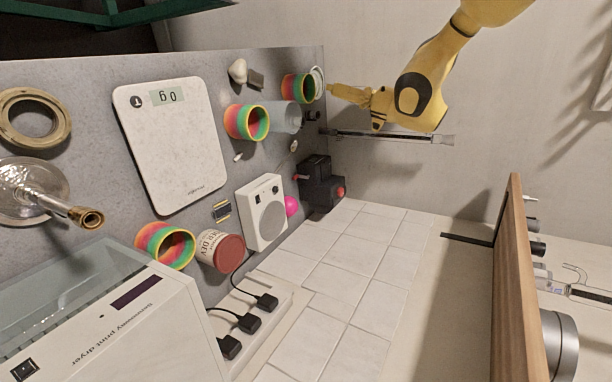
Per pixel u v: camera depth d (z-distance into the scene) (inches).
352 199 43.94
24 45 36.16
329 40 35.19
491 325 22.68
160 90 17.88
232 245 23.11
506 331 17.38
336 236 35.19
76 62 14.59
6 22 34.49
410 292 26.63
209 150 22.05
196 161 21.19
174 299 12.63
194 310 13.77
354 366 20.63
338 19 33.58
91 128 15.68
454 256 30.58
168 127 18.80
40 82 13.56
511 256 20.59
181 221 21.84
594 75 24.99
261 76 25.91
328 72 37.08
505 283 20.69
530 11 25.23
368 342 22.22
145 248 18.26
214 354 15.62
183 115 19.58
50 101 13.40
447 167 34.83
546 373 12.10
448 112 32.09
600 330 21.83
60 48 39.19
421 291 26.63
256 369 21.22
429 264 29.78
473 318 23.64
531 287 16.25
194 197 21.63
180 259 20.22
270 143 29.53
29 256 14.38
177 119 19.25
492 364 19.33
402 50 31.65
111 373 10.74
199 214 23.22
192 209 22.53
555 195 30.45
